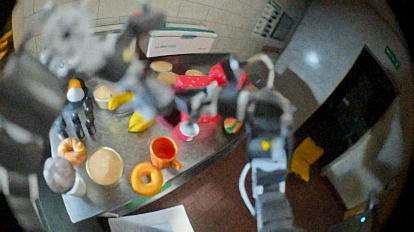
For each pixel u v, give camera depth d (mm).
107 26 455
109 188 342
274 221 188
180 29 604
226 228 1068
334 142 2894
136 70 173
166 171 451
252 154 276
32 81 67
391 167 665
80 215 240
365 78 2626
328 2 1098
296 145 2213
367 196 1029
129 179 388
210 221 1088
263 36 1312
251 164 293
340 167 1582
